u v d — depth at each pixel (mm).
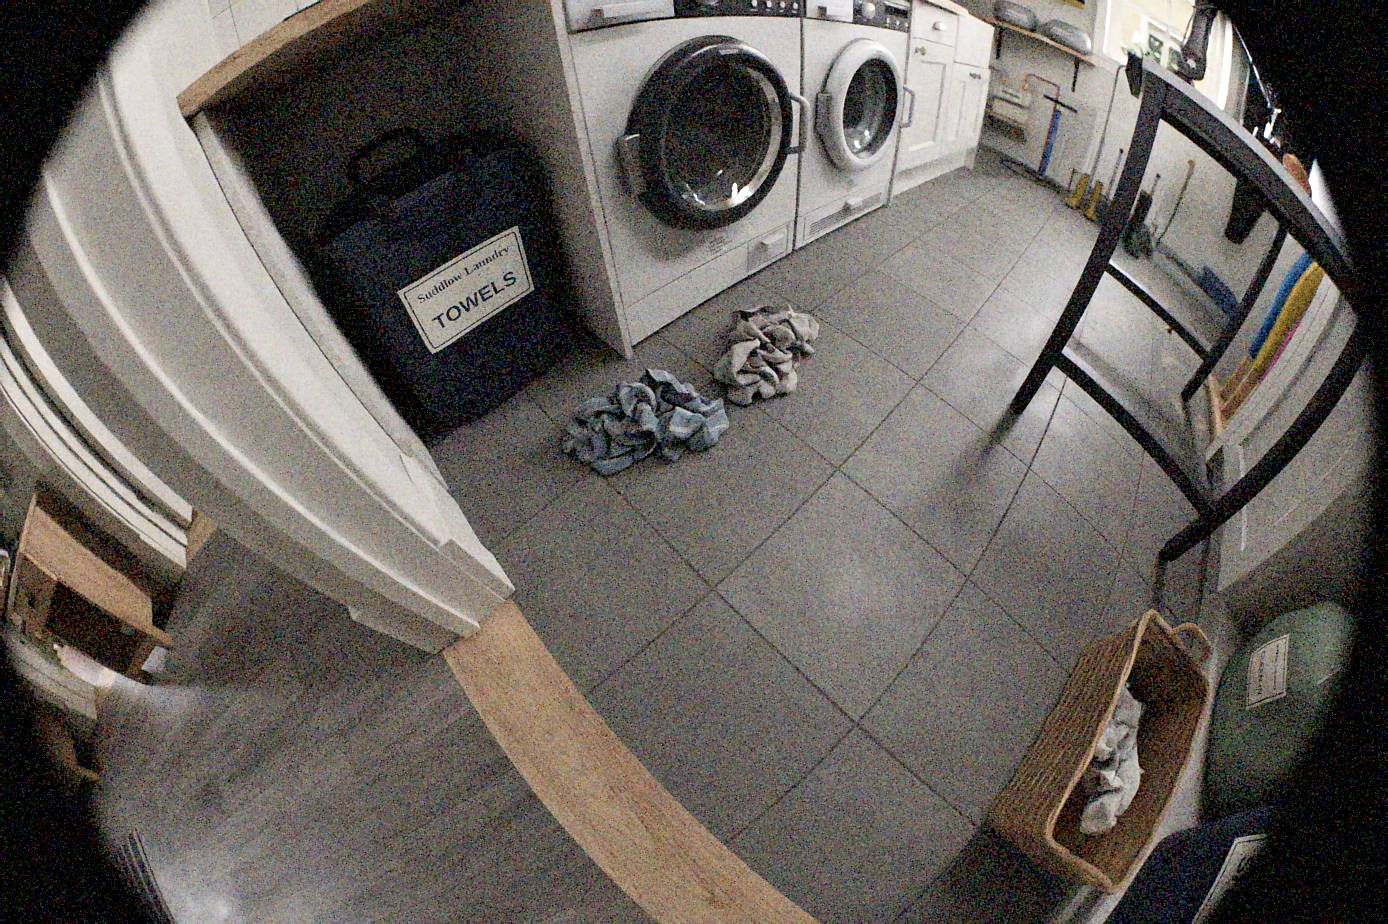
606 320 997
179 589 769
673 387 909
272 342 293
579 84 538
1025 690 556
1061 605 623
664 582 752
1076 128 1466
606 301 932
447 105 788
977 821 446
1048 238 1359
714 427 898
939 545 732
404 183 788
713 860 483
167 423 192
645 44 542
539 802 551
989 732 532
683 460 882
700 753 590
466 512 858
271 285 393
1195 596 525
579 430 903
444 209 618
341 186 740
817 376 973
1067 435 825
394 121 724
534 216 759
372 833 485
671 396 907
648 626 711
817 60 766
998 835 418
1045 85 1424
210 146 213
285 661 674
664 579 755
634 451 880
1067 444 812
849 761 555
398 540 492
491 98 696
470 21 529
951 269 1194
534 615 733
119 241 92
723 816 529
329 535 393
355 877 417
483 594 690
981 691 575
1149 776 302
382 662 686
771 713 615
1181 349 971
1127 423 601
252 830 411
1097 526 691
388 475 490
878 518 777
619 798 551
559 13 414
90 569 381
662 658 680
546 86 553
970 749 524
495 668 677
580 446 886
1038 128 1707
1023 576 671
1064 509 728
